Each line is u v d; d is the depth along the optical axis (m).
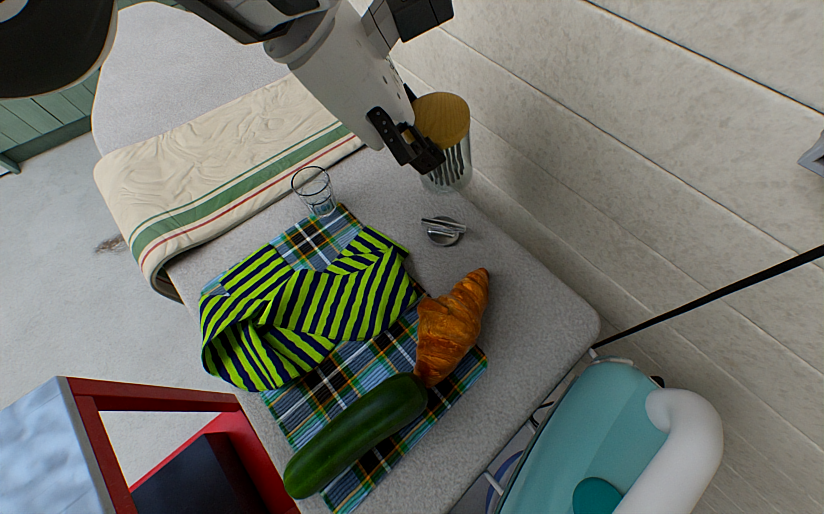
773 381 0.352
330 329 0.361
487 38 0.366
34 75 0.119
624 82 0.284
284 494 0.832
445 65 0.446
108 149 0.496
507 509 0.288
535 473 0.285
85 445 0.441
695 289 0.357
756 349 0.344
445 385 0.339
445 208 0.446
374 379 0.342
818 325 0.284
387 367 0.347
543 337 0.365
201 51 0.612
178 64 0.594
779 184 0.245
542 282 0.395
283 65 0.593
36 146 1.641
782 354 0.325
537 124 0.386
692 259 0.338
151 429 1.092
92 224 1.469
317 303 0.375
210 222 0.425
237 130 0.509
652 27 0.246
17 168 1.602
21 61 0.113
